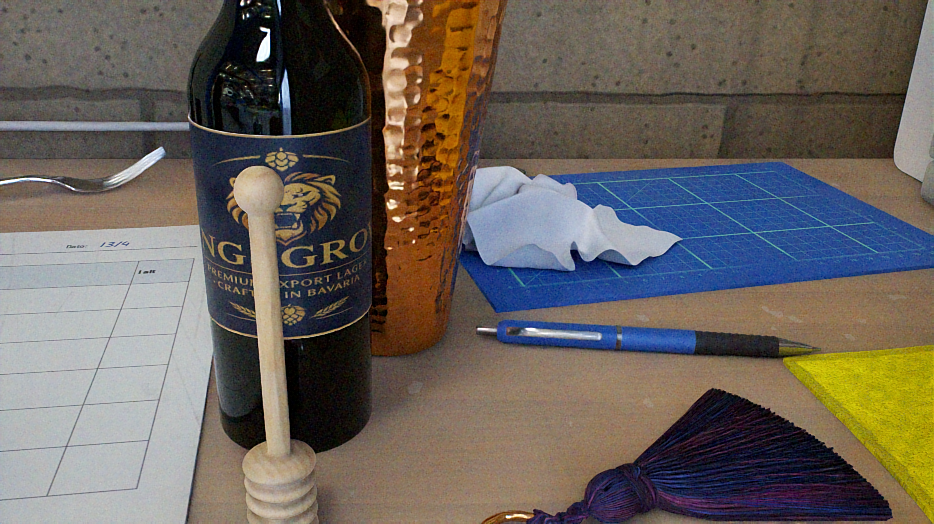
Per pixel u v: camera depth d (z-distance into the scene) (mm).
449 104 308
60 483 274
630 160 625
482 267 438
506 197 451
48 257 432
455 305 403
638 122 625
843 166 629
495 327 369
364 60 292
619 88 613
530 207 443
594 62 604
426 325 355
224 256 267
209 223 267
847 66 626
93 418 307
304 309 271
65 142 586
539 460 297
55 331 365
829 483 284
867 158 656
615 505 262
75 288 403
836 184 590
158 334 366
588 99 614
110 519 259
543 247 451
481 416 320
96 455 288
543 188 446
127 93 578
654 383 345
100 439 296
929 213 542
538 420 319
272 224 223
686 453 290
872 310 413
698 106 625
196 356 350
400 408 323
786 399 338
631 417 323
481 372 349
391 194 318
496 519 264
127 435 299
